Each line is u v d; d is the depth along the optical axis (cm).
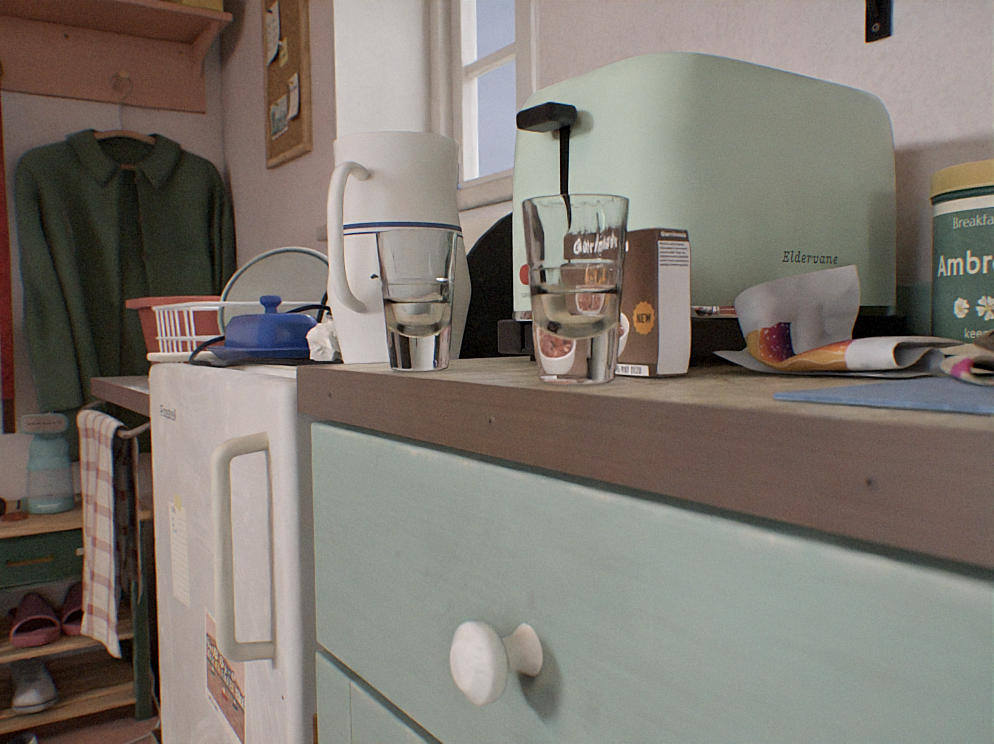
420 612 48.3
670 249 43.7
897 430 23.9
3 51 217.0
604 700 35.0
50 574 197.6
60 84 223.9
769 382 40.6
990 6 69.6
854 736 25.4
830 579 25.9
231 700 80.2
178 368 94.8
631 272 45.0
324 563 60.2
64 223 219.0
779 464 27.3
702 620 30.3
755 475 28.1
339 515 57.6
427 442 49.7
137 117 235.7
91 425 137.2
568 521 36.5
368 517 53.7
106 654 235.8
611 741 34.8
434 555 46.7
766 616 27.9
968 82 71.2
